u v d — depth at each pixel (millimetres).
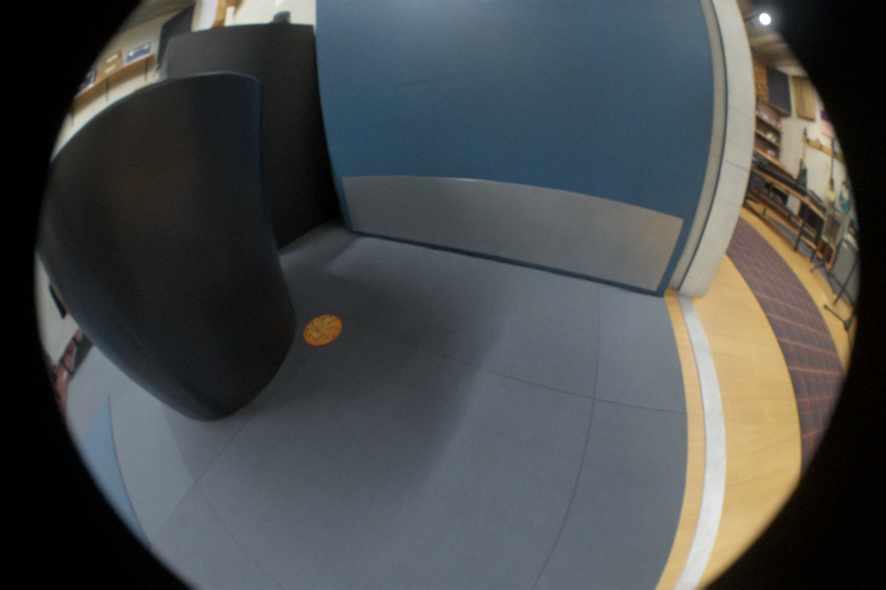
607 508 180
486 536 183
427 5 346
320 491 227
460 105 480
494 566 144
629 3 181
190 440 226
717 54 150
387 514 211
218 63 351
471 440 303
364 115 587
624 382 342
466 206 621
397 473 263
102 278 81
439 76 455
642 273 494
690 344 368
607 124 372
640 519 145
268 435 287
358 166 695
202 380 236
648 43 224
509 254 642
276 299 398
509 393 363
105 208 69
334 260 733
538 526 185
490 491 237
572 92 367
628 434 264
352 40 455
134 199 104
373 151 644
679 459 195
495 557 155
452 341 461
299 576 99
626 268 510
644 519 142
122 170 77
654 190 390
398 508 220
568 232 538
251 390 329
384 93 528
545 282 590
